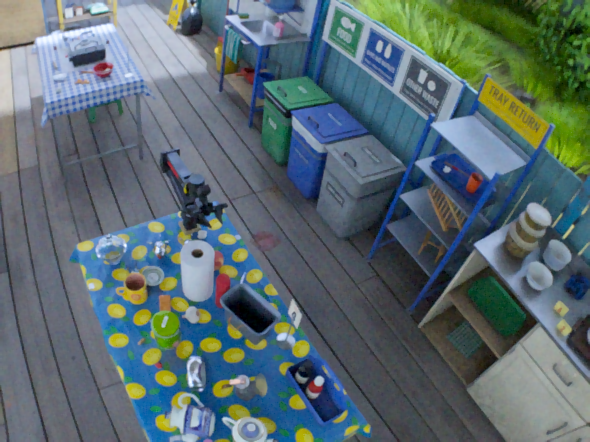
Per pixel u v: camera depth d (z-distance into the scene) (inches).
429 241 105.17
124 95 107.47
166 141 136.56
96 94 102.12
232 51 134.58
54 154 123.68
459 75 233.79
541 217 75.04
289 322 66.23
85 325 87.87
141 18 206.36
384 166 107.71
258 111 145.19
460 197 86.36
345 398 58.70
